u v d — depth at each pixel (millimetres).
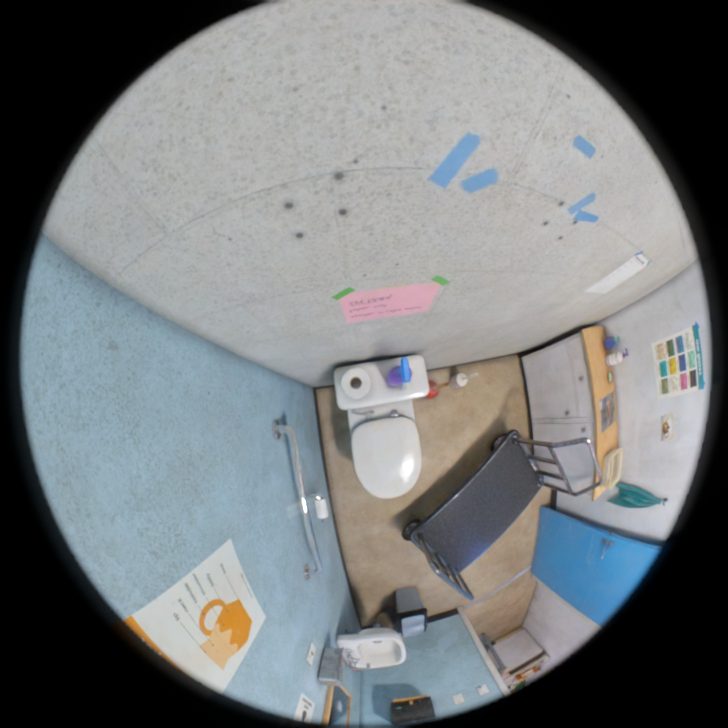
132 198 87
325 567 934
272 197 174
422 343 845
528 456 1232
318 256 284
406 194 199
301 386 1321
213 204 153
